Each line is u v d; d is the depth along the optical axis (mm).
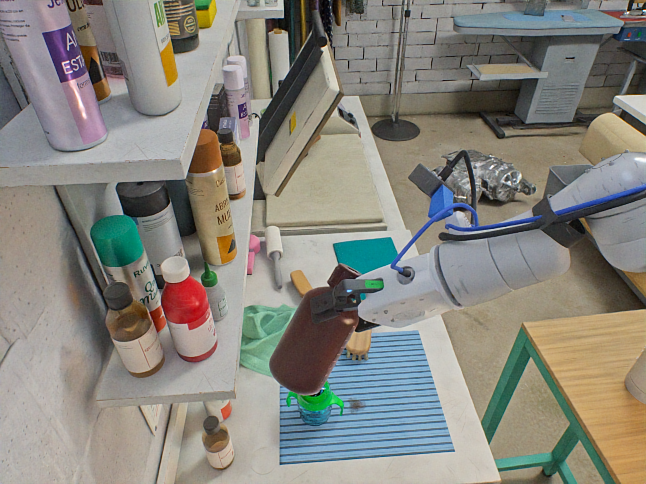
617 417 922
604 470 866
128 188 594
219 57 566
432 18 3741
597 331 1095
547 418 1873
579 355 1041
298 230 1438
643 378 926
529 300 2392
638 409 935
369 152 1977
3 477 393
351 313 566
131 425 685
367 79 4028
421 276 467
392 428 906
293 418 925
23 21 296
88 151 359
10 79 424
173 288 512
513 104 4262
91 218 585
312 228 1442
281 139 1392
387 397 960
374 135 3923
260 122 1613
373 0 3624
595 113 4243
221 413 901
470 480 828
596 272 2555
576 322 1117
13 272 423
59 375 491
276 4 1124
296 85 1377
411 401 953
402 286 475
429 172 527
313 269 1275
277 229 1345
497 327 2251
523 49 3956
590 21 3299
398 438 890
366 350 1013
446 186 525
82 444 533
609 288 2456
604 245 402
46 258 479
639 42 3635
